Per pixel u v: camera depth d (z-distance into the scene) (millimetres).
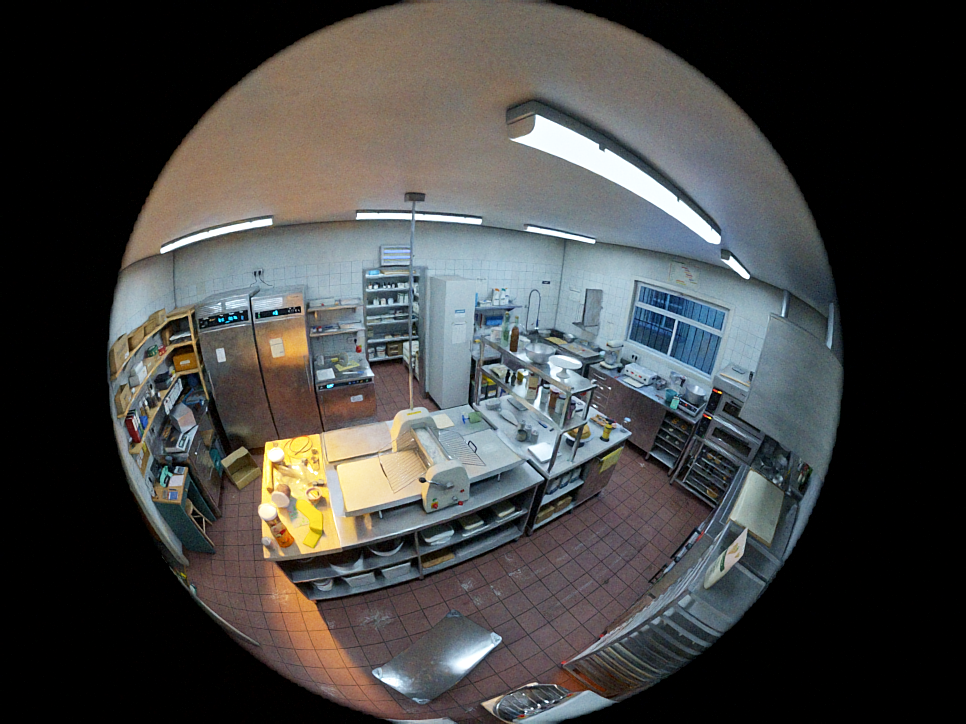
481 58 246
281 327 2691
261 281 2939
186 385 2554
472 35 181
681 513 2558
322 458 2033
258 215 1635
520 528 2360
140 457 1006
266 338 2636
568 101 355
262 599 1323
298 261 3114
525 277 4924
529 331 5395
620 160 517
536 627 1577
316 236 3113
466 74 299
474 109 443
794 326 537
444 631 1316
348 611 1549
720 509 1006
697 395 2940
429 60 250
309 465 1931
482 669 1211
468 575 2062
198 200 659
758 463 1948
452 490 1711
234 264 2653
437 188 1376
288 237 2927
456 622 1392
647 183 591
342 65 217
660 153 464
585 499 2737
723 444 2371
